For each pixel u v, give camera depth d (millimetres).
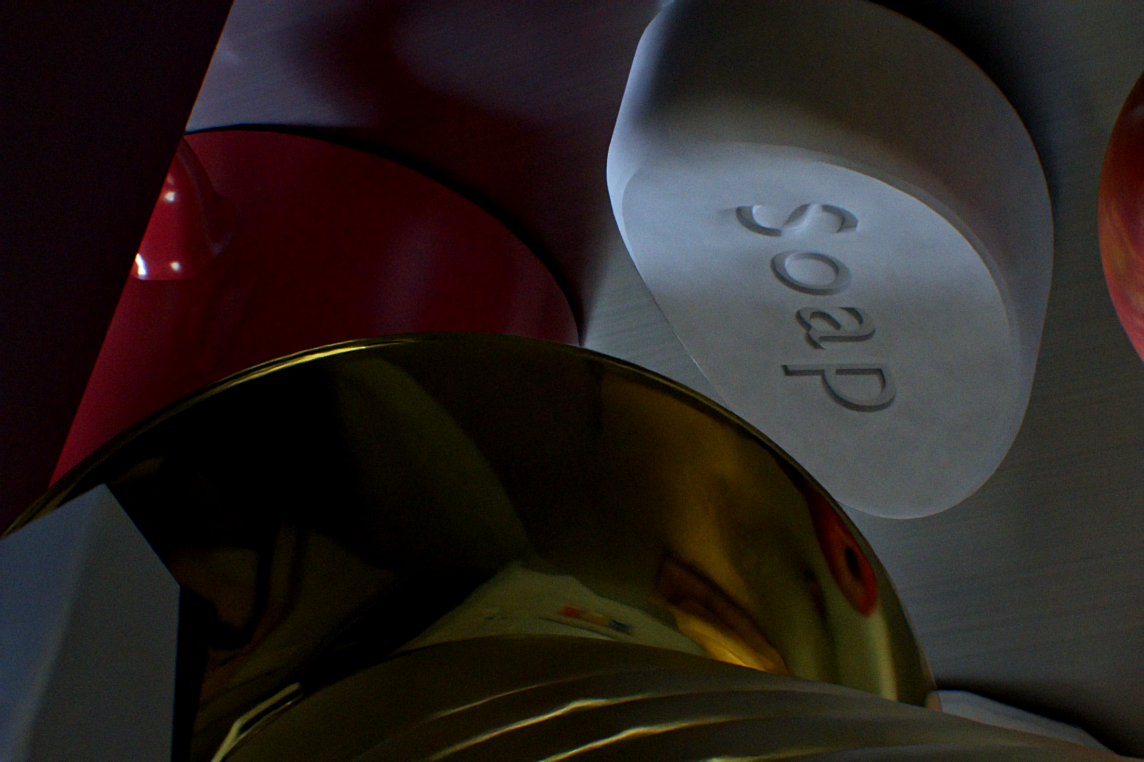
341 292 459
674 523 121
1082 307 463
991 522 517
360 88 461
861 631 126
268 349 452
